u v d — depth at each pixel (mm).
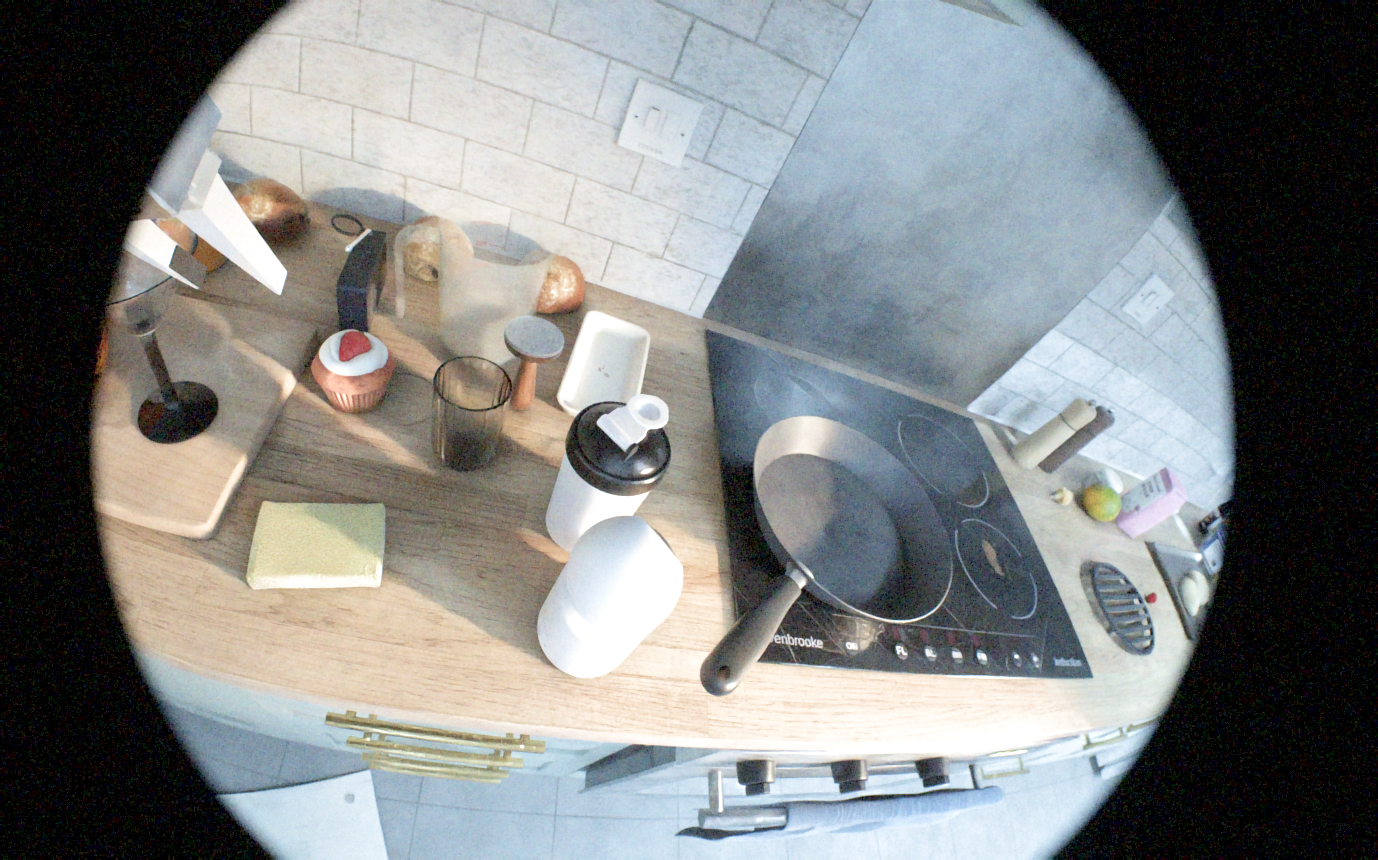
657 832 1084
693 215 689
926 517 634
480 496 470
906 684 510
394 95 559
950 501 745
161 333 414
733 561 525
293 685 318
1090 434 872
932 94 561
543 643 394
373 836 874
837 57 536
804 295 787
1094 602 739
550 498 497
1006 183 640
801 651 486
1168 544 1012
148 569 316
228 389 412
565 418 571
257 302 509
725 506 571
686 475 585
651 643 441
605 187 659
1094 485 911
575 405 583
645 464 380
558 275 651
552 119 592
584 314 707
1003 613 631
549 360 484
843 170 639
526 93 567
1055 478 954
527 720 366
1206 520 1171
